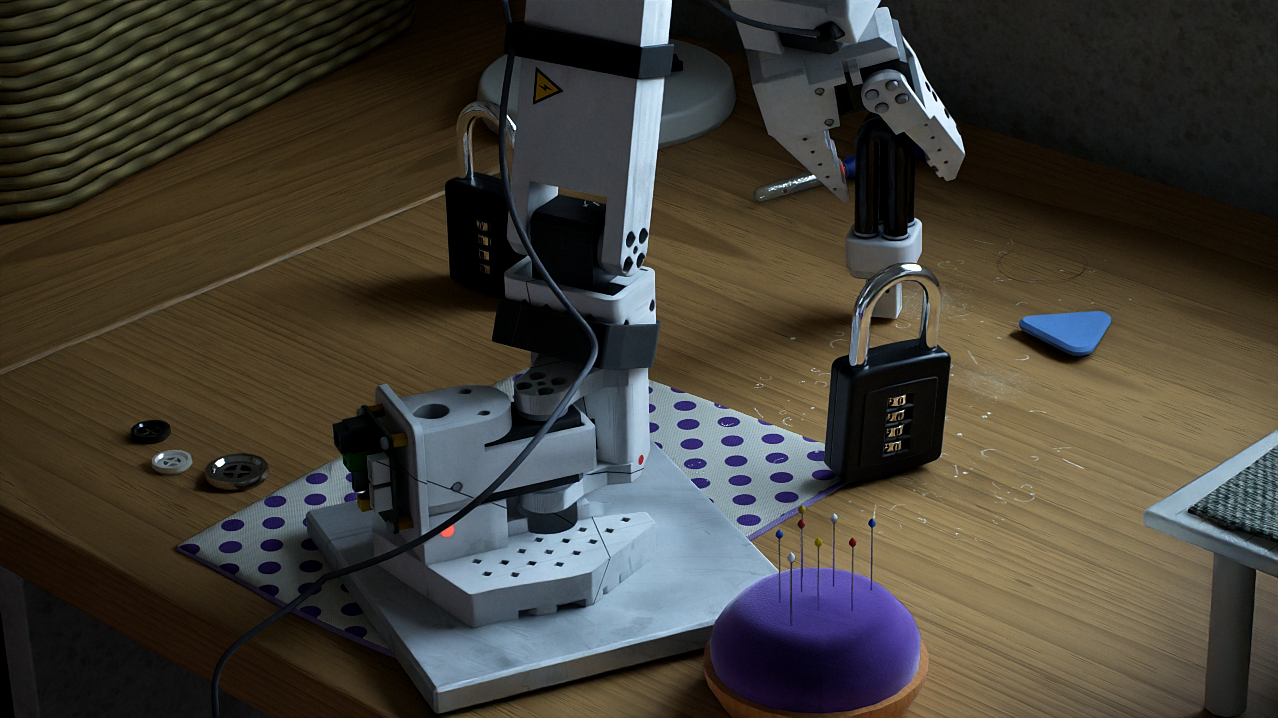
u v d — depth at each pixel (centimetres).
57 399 142.6
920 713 117.2
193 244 157.9
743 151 167.2
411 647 119.7
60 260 156.6
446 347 146.5
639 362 123.2
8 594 146.0
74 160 160.9
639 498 129.9
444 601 122.0
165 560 129.0
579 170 121.0
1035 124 171.9
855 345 129.8
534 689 118.8
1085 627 122.4
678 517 128.4
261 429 139.4
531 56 120.6
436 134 170.4
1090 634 121.9
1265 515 112.3
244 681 124.1
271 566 127.9
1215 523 112.3
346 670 120.9
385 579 124.4
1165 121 165.5
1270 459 116.1
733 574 124.1
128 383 143.9
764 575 123.9
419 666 118.5
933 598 124.7
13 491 134.7
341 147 169.1
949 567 126.9
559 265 122.3
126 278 154.4
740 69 178.2
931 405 132.5
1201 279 151.2
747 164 165.5
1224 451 135.3
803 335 146.7
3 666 233.6
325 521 128.8
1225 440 136.2
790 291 151.1
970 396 140.6
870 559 127.6
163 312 150.7
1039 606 123.9
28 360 146.5
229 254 156.7
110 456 137.4
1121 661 120.1
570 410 123.2
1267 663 119.7
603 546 123.3
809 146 142.0
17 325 149.8
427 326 148.6
